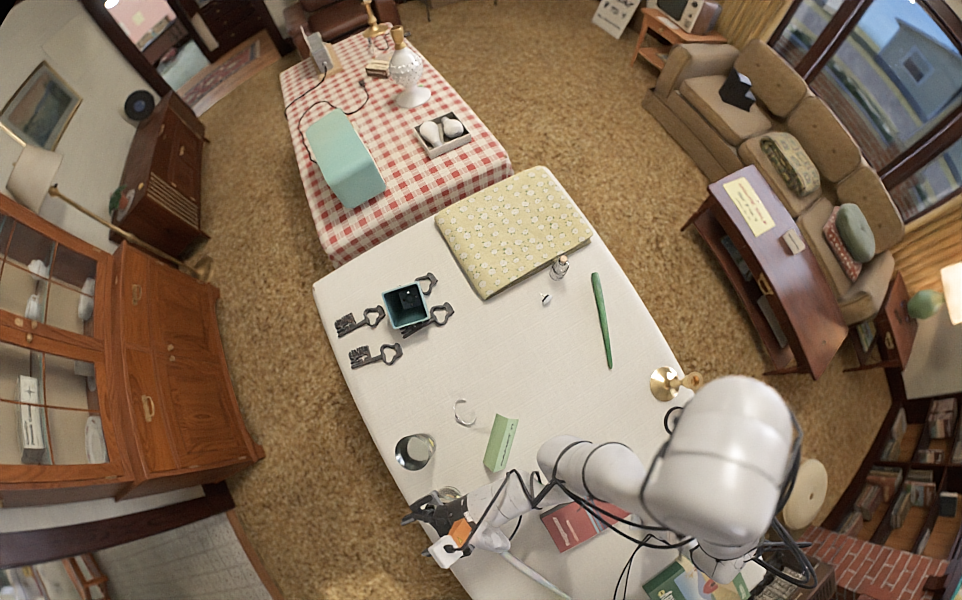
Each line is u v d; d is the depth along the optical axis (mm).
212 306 1448
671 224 1656
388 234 917
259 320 1540
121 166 1062
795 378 1444
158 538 1160
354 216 840
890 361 989
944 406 710
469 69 1954
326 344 1508
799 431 145
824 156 1161
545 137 1789
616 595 610
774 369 1462
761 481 131
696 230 1649
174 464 765
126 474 551
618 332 764
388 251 814
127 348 736
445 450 705
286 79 1031
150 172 1033
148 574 1044
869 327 1281
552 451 435
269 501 1322
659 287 1570
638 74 1982
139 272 903
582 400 729
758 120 1374
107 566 938
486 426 718
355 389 735
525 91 1889
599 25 2143
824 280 1141
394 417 722
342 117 732
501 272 759
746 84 1188
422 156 884
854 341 1284
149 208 1068
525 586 625
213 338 1369
